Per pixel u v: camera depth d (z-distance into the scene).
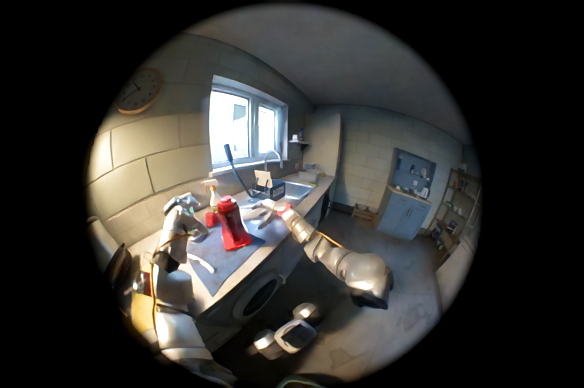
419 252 0.828
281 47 0.331
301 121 1.454
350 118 1.443
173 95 0.218
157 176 0.332
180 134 0.379
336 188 2.147
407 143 0.971
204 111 0.437
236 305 0.335
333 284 0.887
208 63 0.234
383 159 1.386
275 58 0.485
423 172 0.858
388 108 0.901
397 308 0.341
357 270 0.121
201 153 0.541
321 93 1.178
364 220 1.942
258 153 1.083
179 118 0.330
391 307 0.395
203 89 0.345
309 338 0.140
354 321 0.443
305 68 0.633
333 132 1.361
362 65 0.347
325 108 1.602
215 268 0.282
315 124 1.454
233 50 0.264
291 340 0.135
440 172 0.606
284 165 1.384
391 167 1.322
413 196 0.970
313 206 0.735
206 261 0.298
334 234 1.647
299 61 0.524
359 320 0.434
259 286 0.433
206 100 0.407
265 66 0.571
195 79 0.258
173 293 0.063
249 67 0.474
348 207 2.124
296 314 0.300
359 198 1.921
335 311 0.599
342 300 0.692
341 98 1.195
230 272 0.280
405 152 1.008
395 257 0.973
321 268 1.103
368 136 1.399
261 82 0.656
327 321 0.519
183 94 0.265
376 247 1.253
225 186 0.769
